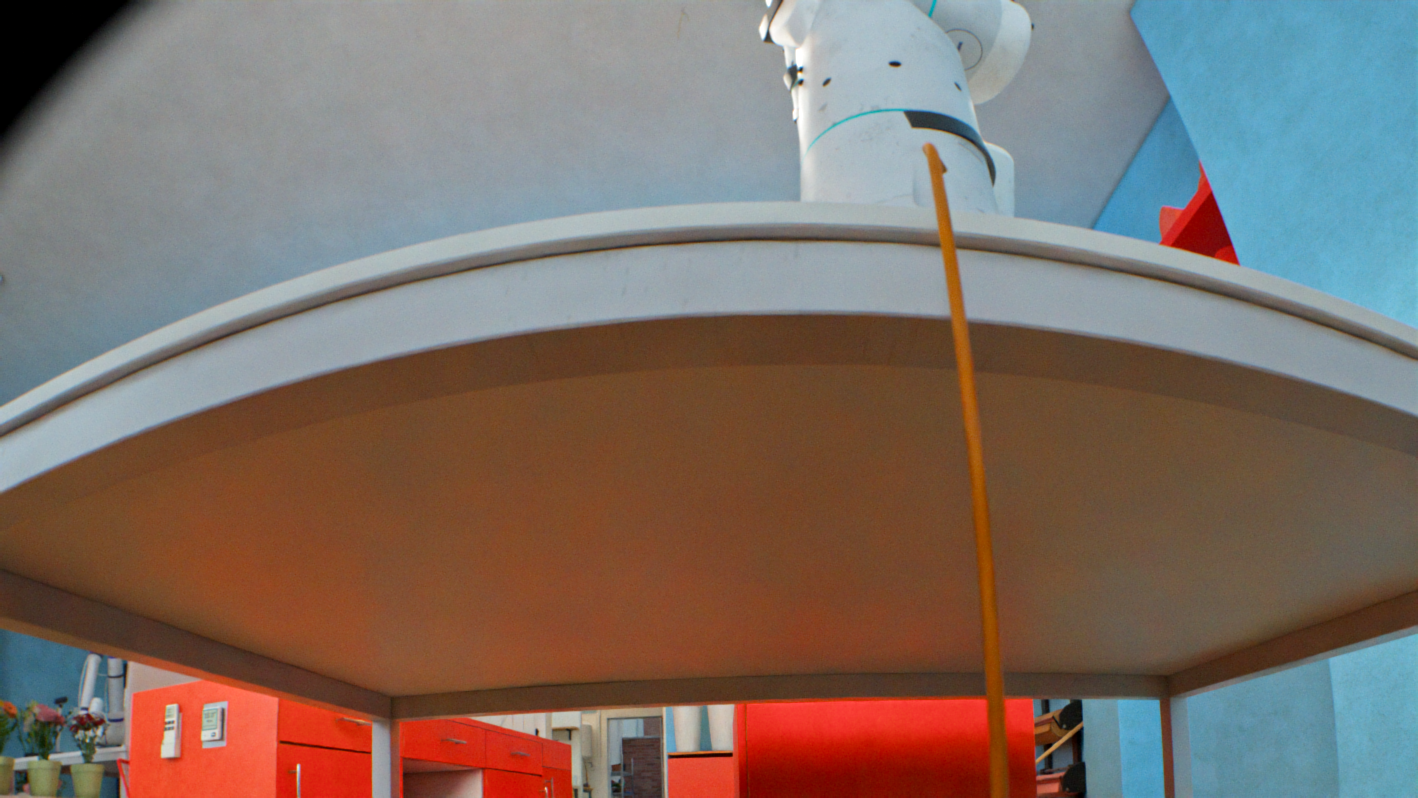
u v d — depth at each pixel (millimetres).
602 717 12544
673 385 437
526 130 2494
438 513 590
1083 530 721
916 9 345
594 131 2598
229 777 1757
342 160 2318
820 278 301
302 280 271
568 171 2854
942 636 1217
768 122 2681
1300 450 492
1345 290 1394
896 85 336
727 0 1893
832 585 918
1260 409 360
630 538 714
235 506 483
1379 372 326
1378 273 1255
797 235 298
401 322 285
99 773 2636
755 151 2887
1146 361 328
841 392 459
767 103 2548
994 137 2764
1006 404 473
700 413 478
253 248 2687
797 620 1088
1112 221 3175
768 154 2916
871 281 303
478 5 1670
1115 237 303
